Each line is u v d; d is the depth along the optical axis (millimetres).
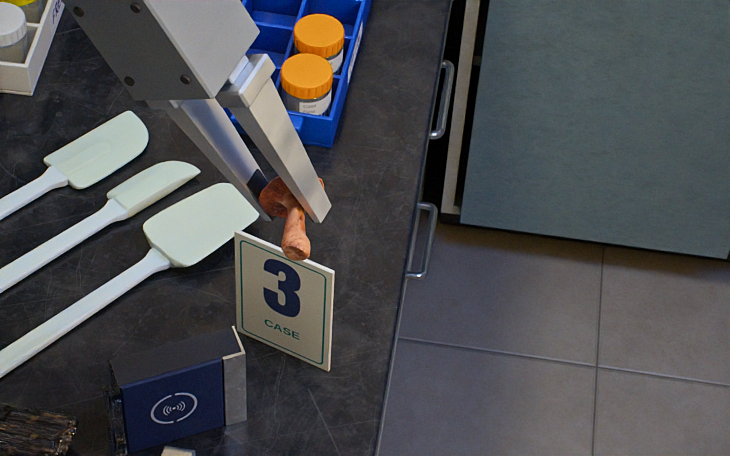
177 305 1211
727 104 2085
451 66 1821
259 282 1139
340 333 1200
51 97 1359
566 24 2023
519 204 2281
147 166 1309
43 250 1232
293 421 1144
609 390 2242
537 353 2281
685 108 2100
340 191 1300
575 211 2275
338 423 1144
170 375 1070
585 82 2091
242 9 853
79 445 1123
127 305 1209
